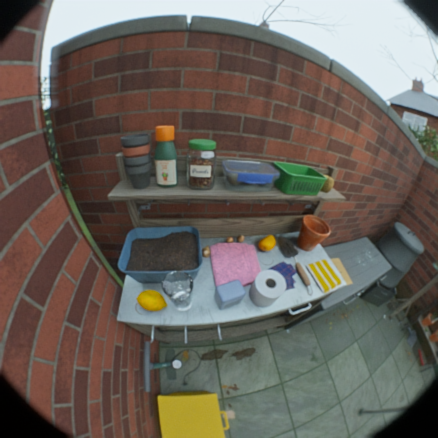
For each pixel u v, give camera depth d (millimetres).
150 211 669
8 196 98
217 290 433
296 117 507
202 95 428
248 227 746
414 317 616
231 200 647
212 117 480
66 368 107
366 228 1175
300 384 578
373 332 782
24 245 130
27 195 144
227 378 676
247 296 508
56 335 137
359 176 738
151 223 642
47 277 174
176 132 491
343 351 730
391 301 981
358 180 757
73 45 180
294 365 728
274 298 418
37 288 138
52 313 154
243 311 458
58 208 237
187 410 337
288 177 488
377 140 592
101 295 372
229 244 694
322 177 535
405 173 815
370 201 918
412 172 832
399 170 775
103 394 150
